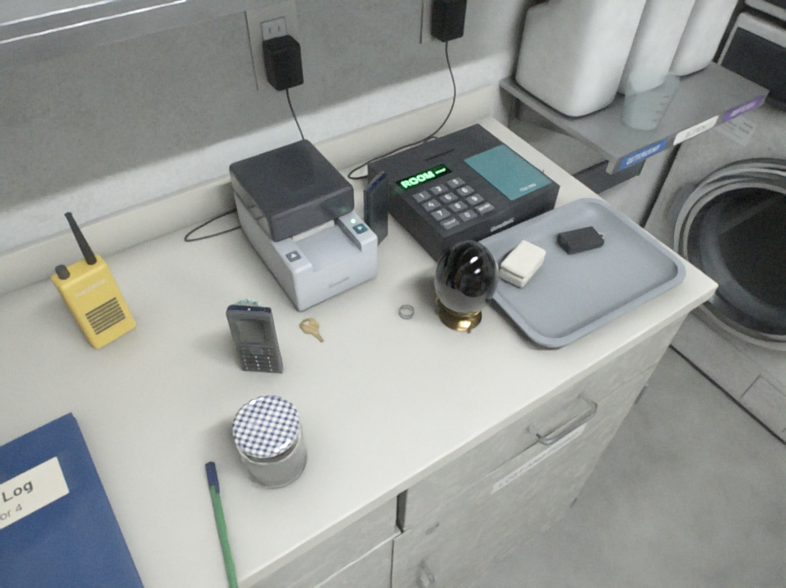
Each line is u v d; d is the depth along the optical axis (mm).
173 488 632
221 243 880
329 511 619
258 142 895
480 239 868
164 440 668
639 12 915
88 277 677
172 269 844
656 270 854
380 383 724
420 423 689
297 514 616
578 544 1524
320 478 642
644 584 1462
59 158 745
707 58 1113
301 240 792
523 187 890
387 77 951
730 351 1737
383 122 993
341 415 694
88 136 748
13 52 437
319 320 787
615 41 927
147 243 878
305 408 699
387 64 934
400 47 927
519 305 807
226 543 588
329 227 809
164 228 882
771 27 1294
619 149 955
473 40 1001
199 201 885
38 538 580
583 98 982
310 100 898
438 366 742
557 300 814
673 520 1569
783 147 1375
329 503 624
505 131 1089
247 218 823
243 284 827
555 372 739
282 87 810
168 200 854
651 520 1568
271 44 778
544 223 898
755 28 1320
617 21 898
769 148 1403
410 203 862
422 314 797
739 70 1382
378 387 720
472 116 1098
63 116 715
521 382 729
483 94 1076
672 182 1672
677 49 1077
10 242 780
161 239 884
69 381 717
